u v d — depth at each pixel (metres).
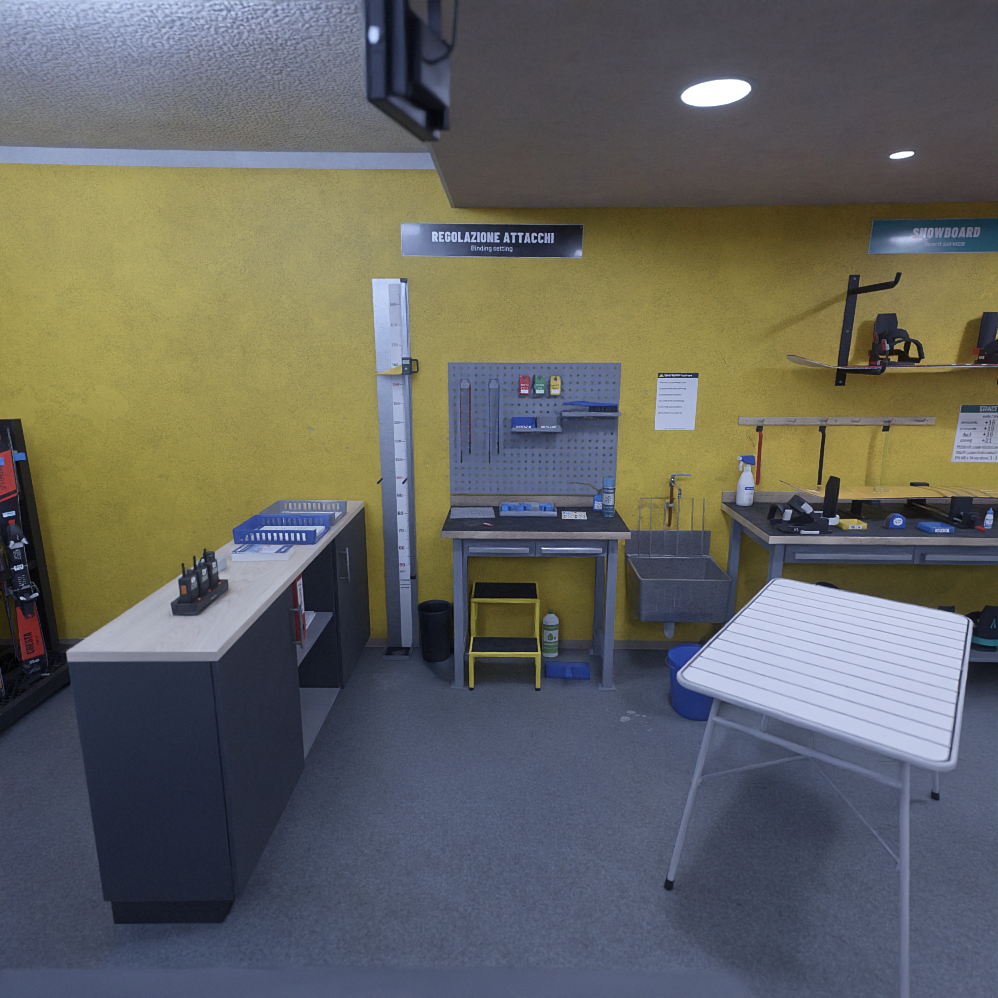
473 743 2.778
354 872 2.103
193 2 1.792
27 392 3.367
